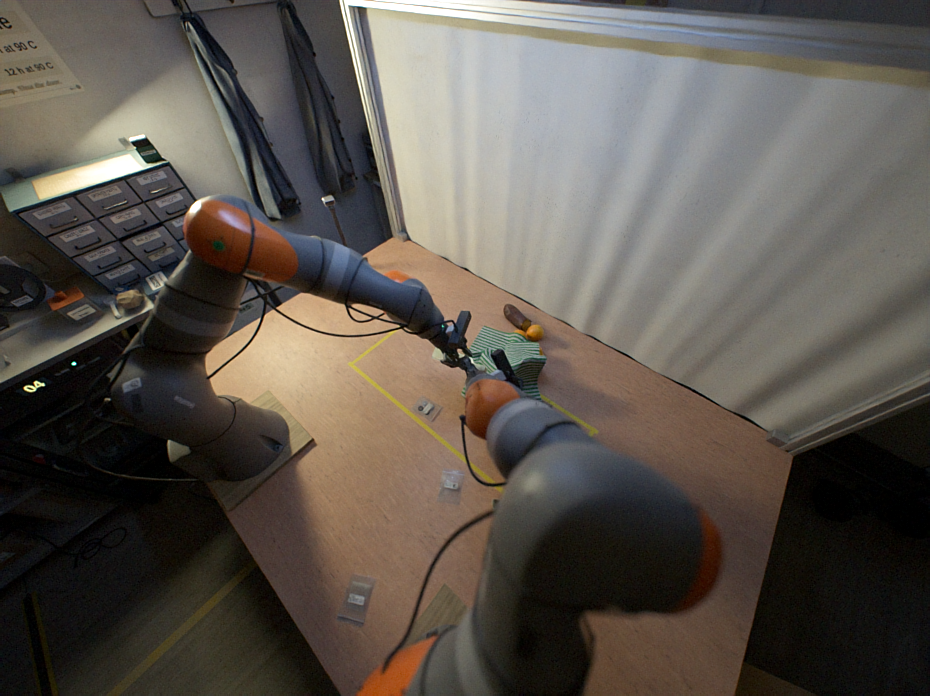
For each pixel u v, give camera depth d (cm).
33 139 108.9
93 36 107.0
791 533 153.6
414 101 114.8
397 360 124.8
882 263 65.0
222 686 125.9
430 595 80.5
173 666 129.6
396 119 126.4
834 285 72.0
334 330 134.9
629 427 106.4
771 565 146.1
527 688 28.1
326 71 160.7
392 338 131.6
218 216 55.3
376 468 99.8
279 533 89.5
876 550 148.8
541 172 100.9
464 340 101.5
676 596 25.8
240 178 157.8
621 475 27.2
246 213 59.6
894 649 128.6
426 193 141.1
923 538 143.7
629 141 80.4
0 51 96.5
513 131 97.8
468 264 154.9
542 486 27.3
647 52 68.2
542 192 105.0
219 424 80.2
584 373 119.6
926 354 68.9
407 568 84.0
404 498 94.4
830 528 154.5
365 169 204.1
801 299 77.6
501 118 98.1
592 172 90.4
